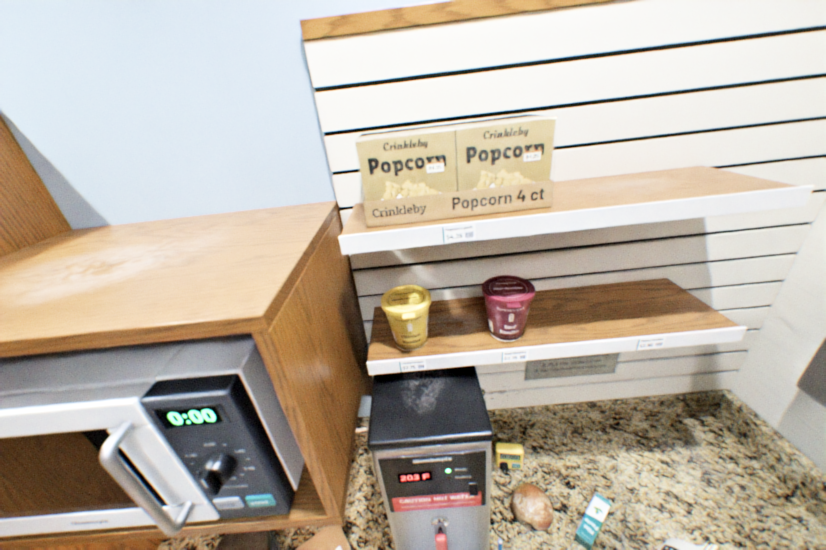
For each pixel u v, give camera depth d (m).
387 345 0.675
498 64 0.578
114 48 0.572
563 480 0.892
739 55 0.577
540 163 0.502
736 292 0.812
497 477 0.917
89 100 0.609
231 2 0.545
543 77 0.588
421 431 0.558
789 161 0.671
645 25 0.555
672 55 0.575
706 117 0.623
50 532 0.506
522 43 0.563
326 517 0.499
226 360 0.421
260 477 0.449
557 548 0.762
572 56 0.581
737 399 0.942
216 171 0.672
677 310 0.675
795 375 0.798
